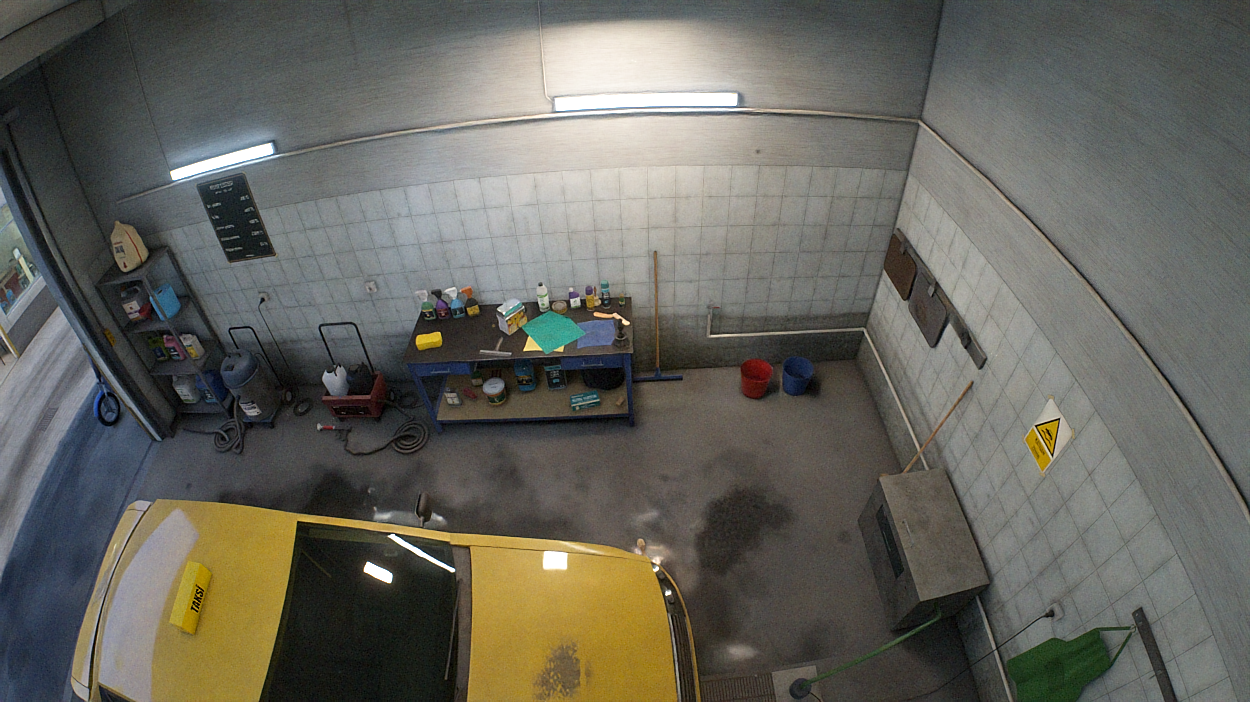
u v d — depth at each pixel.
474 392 4.518
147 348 3.841
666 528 3.840
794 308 4.666
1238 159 1.157
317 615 2.564
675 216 3.957
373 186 3.473
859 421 4.605
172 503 2.113
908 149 3.707
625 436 4.456
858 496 4.043
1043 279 2.440
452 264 4.017
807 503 4.005
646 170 3.684
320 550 2.700
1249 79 1.013
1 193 3.856
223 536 1.983
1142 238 1.725
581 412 4.400
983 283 3.009
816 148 3.670
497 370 4.709
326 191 3.425
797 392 4.782
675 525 3.860
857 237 4.218
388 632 2.274
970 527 3.158
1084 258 2.113
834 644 3.174
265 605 1.789
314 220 3.563
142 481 3.573
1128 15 1.516
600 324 4.138
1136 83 1.589
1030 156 2.422
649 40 3.067
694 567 3.613
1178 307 1.554
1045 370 2.459
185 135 2.827
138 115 2.576
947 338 3.478
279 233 3.575
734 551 3.709
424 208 3.661
